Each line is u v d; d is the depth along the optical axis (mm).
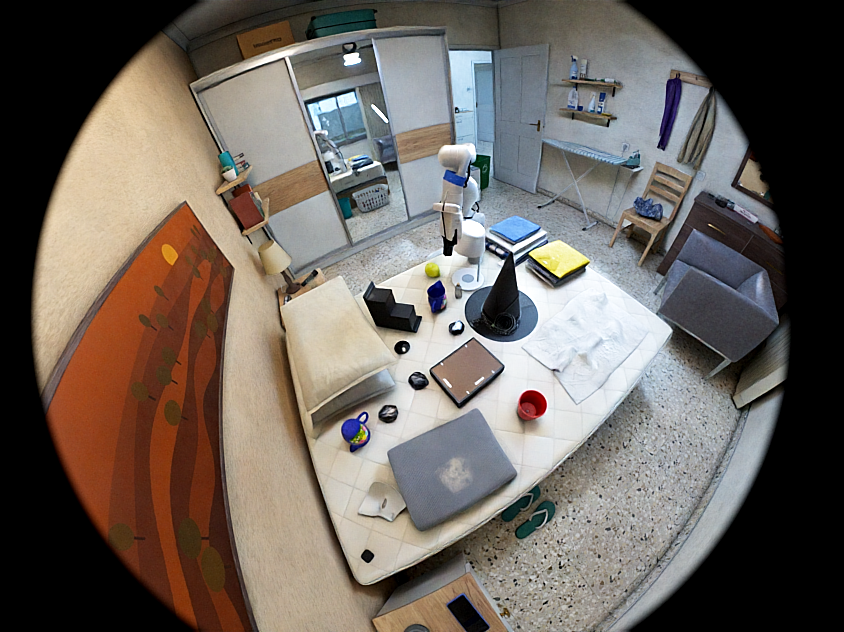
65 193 219
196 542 251
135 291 382
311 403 811
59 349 182
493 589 789
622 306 1066
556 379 910
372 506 721
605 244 2252
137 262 410
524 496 1053
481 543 953
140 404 299
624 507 874
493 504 670
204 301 677
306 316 1030
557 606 658
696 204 1239
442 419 899
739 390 928
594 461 1081
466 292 1318
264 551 396
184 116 926
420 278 1458
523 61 2076
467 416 812
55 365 169
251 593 282
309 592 410
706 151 1123
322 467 835
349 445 883
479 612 469
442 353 1094
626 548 736
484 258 1487
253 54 1203
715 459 810
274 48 1250
